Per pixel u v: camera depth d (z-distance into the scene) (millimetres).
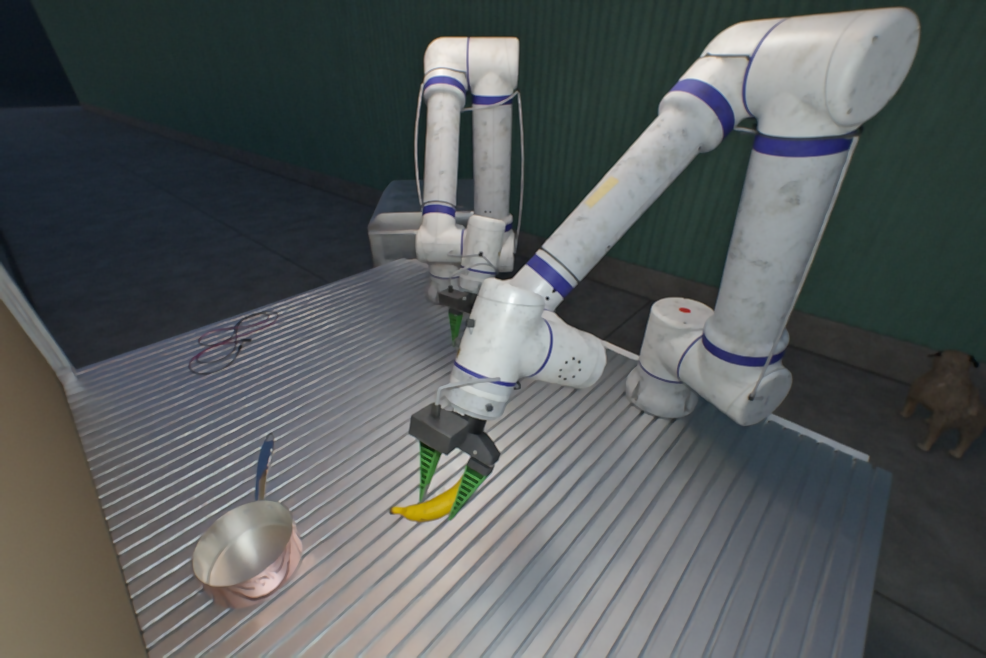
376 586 785
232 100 7137
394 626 719
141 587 774
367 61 4524
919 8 1947
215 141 8381
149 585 778
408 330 1513
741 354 853
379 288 1795
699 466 1020
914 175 2154
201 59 7296
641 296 3432
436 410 552
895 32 535
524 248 4065
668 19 2578
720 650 693
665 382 1105
